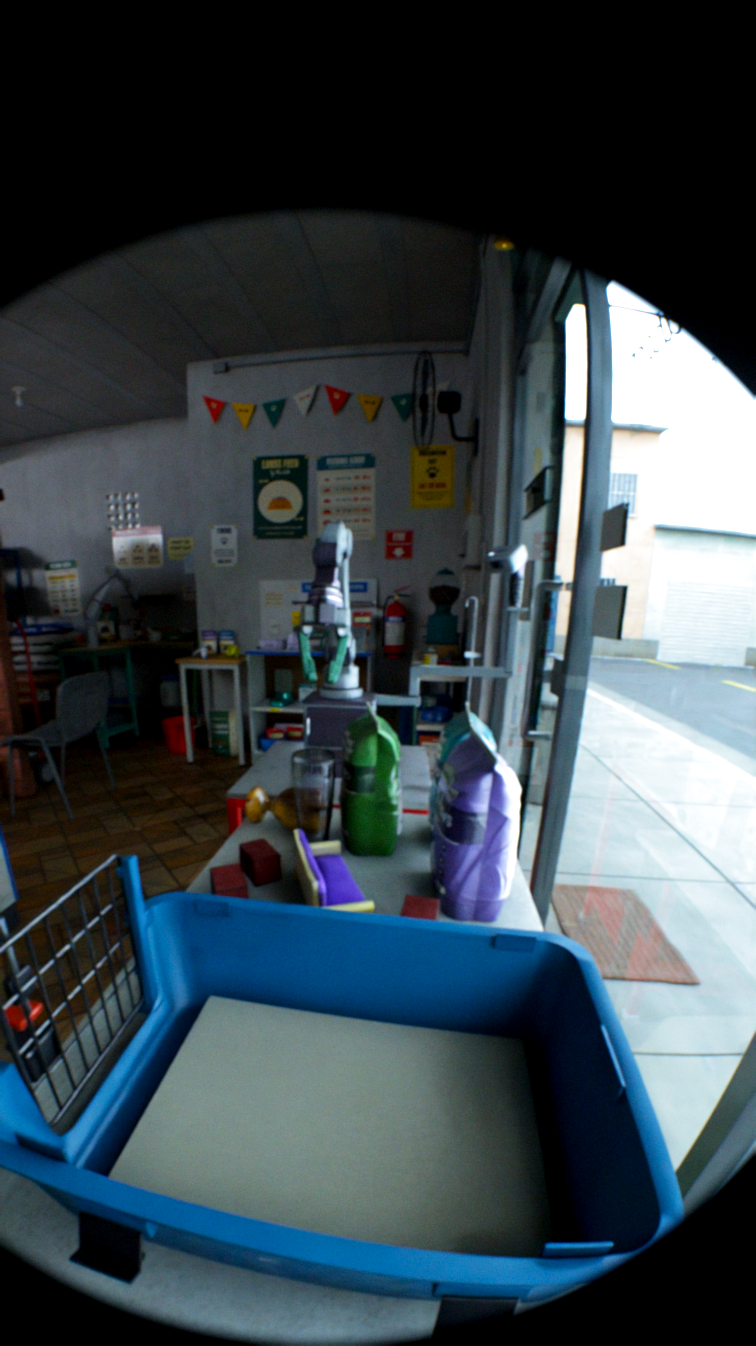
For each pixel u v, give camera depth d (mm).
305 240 1970
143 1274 309
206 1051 488
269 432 3409
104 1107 436
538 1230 317
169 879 2205
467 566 2398
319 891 667
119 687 5404
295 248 2041
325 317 2756
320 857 849
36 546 5049
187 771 3662
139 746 4323
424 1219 334
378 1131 407
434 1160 380
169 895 580
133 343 2959
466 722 922
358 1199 350
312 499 3514
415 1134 403
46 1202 356
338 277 2323
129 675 4410
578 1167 350
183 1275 313
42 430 4434
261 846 881
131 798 3142
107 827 2724
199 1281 309
